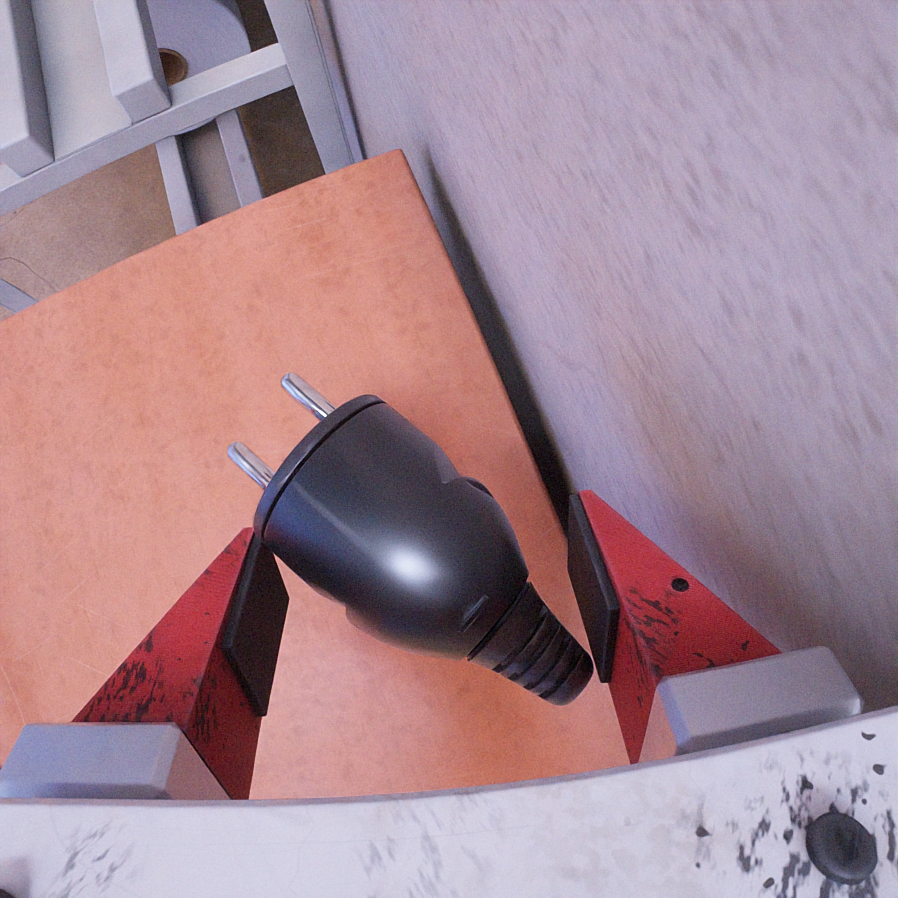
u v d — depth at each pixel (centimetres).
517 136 15.4
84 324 26.6
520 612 10.8
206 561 24.6
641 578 9.9
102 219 121.6
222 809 5.5
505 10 12.4
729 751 5.6
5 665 23.8
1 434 25.7
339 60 52.2
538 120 13.5
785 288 7.5
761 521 10.5
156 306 26.6
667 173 9.2
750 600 12.1
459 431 25.4
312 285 26.6
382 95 35.4
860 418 6.9
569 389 20.5
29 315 26.7
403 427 11.5
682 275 10.2
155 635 9.6
